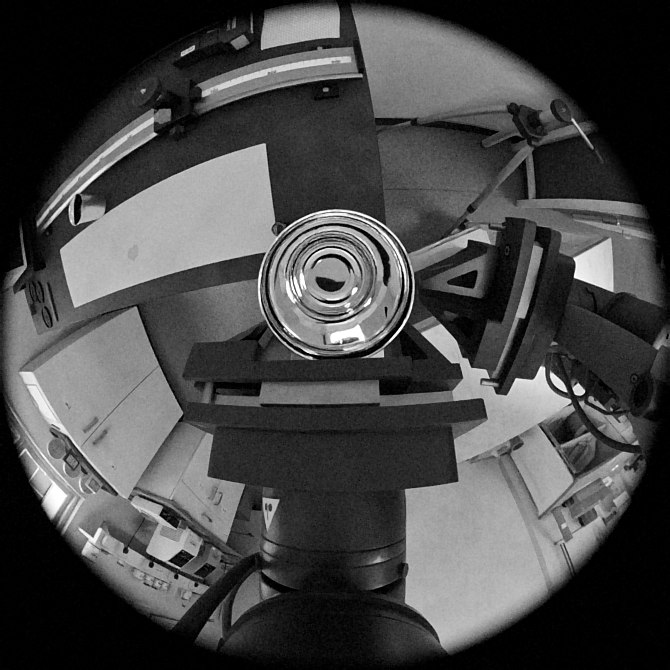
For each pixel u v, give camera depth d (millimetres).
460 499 1485
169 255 369
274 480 62
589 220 698
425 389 106
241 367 81
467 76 361
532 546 899
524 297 100
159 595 875
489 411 461
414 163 902
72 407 671
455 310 127
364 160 300
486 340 115
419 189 959
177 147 279
